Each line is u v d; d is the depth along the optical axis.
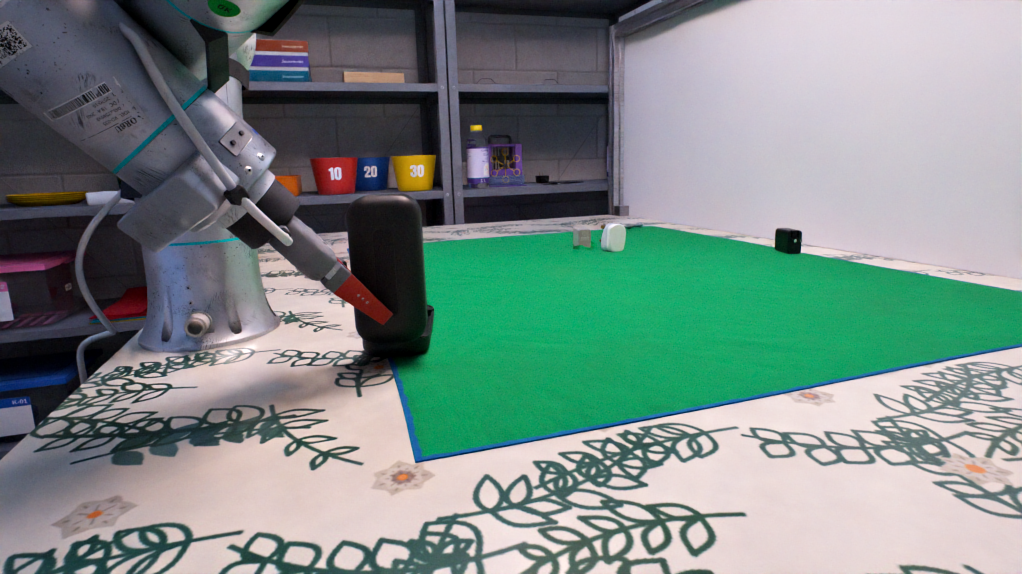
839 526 0.311
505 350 0.611
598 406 0.467
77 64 0.378
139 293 2.133
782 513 0.324
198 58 0.460
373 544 0.308
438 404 0.480
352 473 0.379
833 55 1.145
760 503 0.334
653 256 1.153
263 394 0.516
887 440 0.402
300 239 0.485
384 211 0.542
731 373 0.529
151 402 0.505
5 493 0.368
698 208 1.598
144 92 0.401
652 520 0.321
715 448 0.398
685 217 1.659
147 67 0.397
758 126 1.355
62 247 2.155
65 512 0.345
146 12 0.416
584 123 2.700
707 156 1.542
